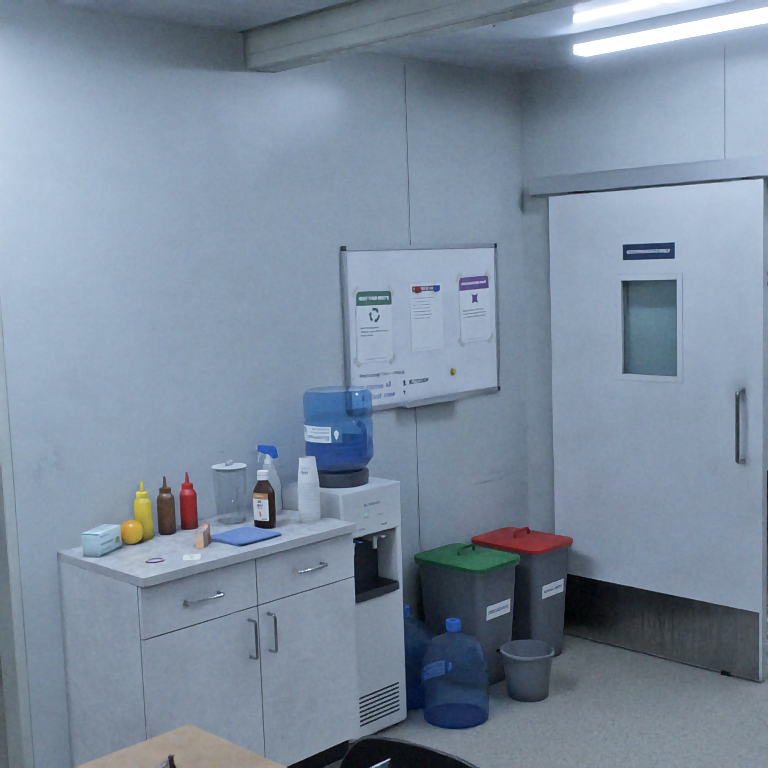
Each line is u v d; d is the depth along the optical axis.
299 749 3.937
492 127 5.270
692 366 4.834
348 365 4.673
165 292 4.036
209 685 3.643
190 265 4.106
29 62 3.622
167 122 4.003
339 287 4.636
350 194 4.651
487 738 4.316
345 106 4.605
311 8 3.868
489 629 4.790
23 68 3.608
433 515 5.124
